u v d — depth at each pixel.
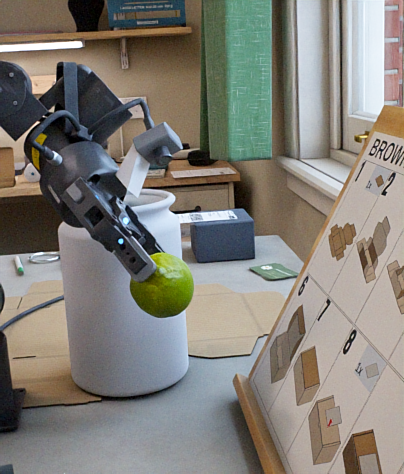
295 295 0.784
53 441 0.750
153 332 0.820
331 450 0.571
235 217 1.393
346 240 0.714
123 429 0.767
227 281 1.255
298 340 0.725
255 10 1.726
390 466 0.486
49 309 1.151
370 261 0.643
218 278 1.275
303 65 1.774
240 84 1.750
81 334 0.828
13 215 3.102
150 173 2.488
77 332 0.832
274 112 2.095
